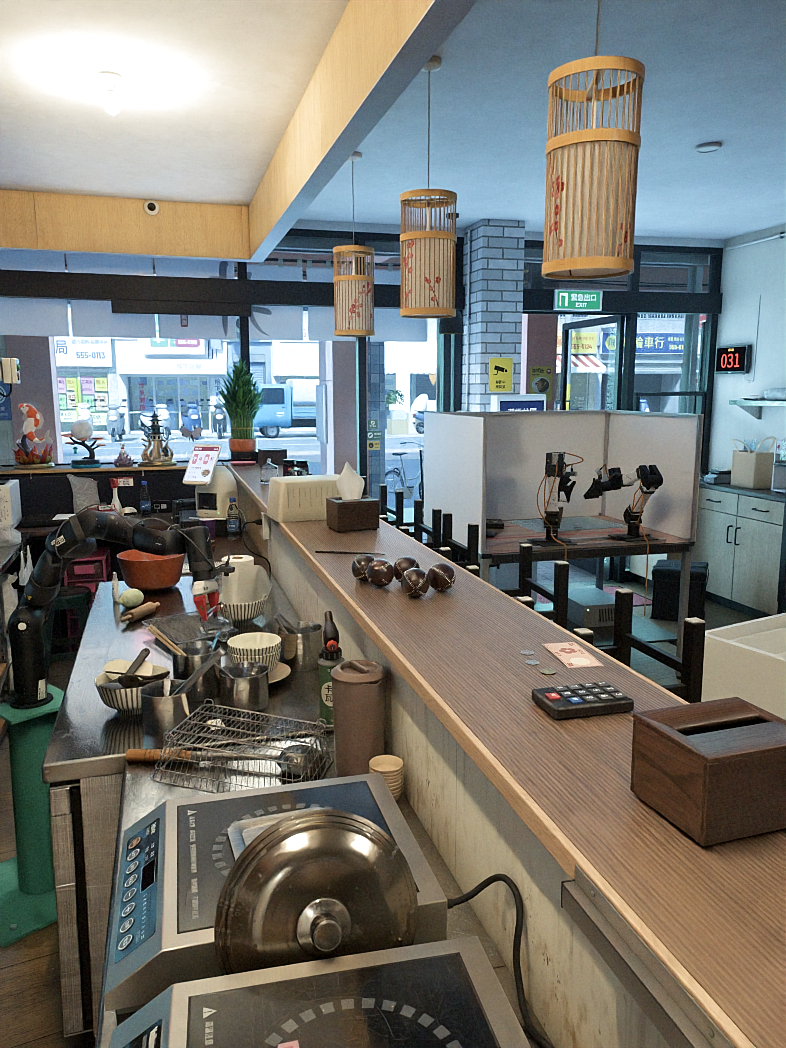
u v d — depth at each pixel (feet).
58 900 6.257
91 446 17.720
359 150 13.195
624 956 2.598
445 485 15.168
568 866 3.048
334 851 3.623
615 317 21.619
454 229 9.807
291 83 10.325
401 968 3.387
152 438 18.002
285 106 11.156
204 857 4.176
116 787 6.232
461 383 20.302
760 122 12.038
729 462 21.753
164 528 16.355
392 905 3.661
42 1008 7.249
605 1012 3.111
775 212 18.291
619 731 4.069
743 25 8.829
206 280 18.136
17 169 14.493
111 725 6.723
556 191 6.133
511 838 3.891
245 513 15.988
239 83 10.333
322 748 5.918
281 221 13.356
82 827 6.275
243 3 8.224
